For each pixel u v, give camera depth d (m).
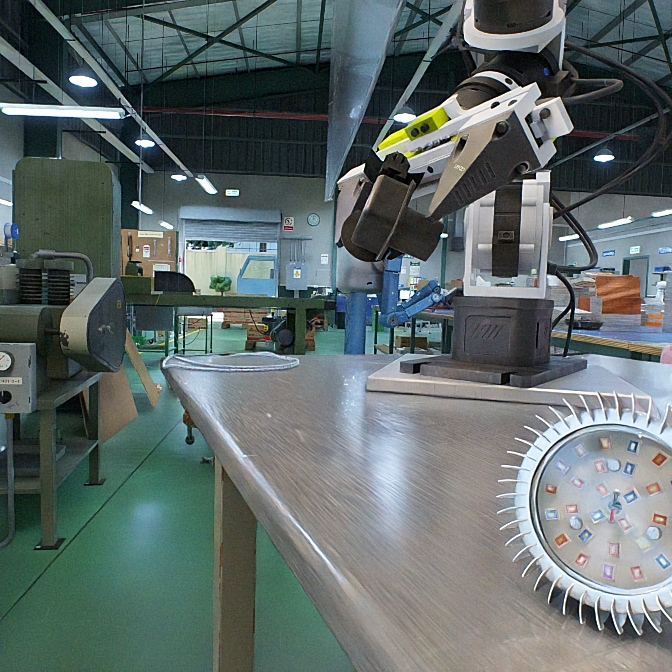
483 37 0.402
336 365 0.691
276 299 4.947
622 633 0.144
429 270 17.443
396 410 0.428
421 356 0.701
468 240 0.556
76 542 1.938
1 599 1.559
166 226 15.841
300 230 17.070
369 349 9.485
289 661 1.348
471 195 0.330
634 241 14.150
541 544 0.162
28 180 3.865
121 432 3.460
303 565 0.195
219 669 0.684
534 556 0.161
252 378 0.563
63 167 3.914
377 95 17.009
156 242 6.997
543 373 0.500
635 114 17.614
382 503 0.233
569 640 0.141
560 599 0.161
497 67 0.424
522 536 0.165
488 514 0.225
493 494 0.248
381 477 0.267
